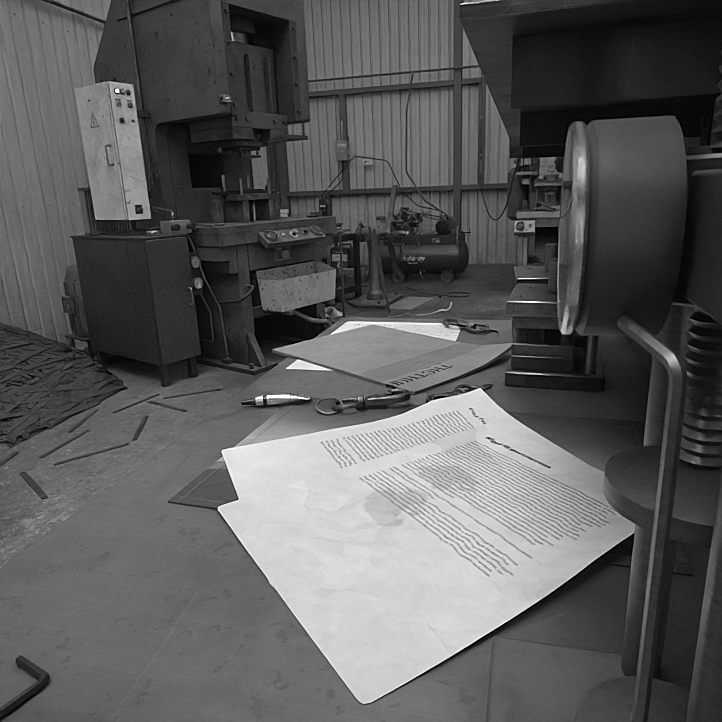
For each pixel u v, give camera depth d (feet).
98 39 15.728
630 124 0.515
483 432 1.865
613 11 0.769
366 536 1.336
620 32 0.843
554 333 2.415
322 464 1.695
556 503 1.438
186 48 11.175
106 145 10.604
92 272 11.967
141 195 11.153
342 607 1.122
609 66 0.858
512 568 1.212
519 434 1.838
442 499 1.479
